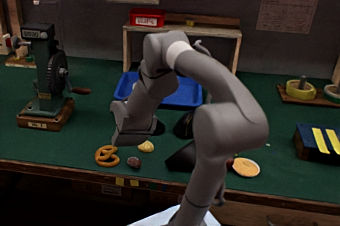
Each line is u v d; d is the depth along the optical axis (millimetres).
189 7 1380
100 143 996
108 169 899
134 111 697
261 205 869
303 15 1320
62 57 1031
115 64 1497
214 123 378
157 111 1160
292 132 1068
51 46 966
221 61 1470
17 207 1547
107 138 1019
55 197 1605
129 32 1381
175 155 864
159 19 1286
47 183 1685
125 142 769
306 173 902
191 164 872
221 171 446
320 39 1355
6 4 1510
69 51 1572
